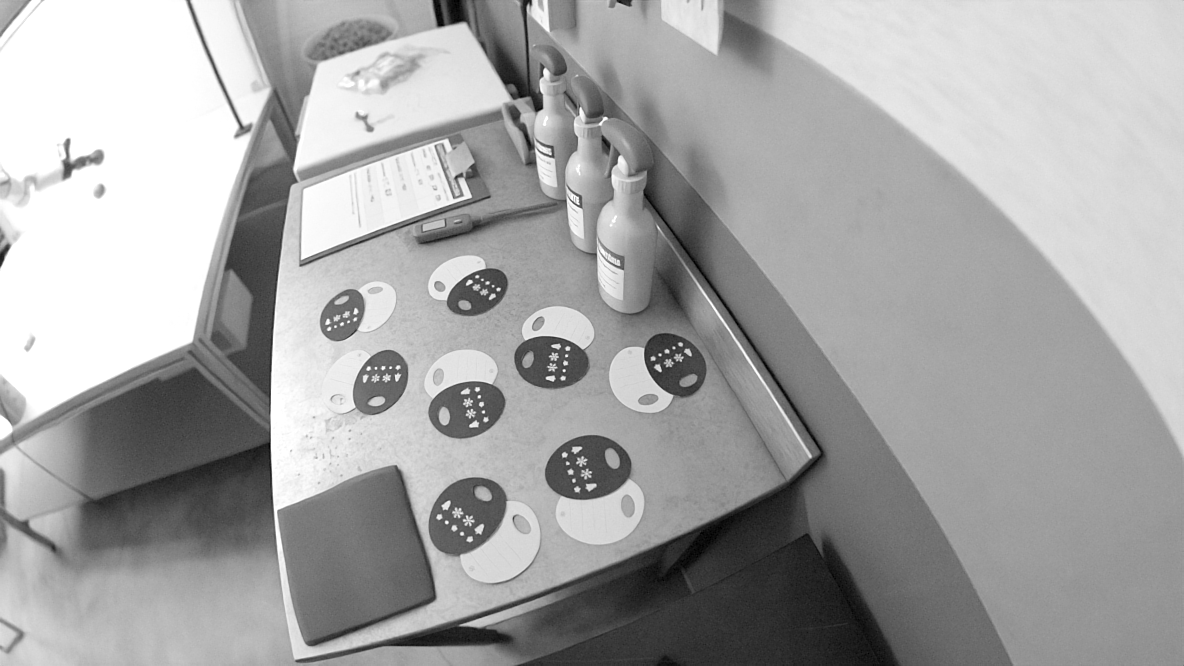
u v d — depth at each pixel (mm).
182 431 1113
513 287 622
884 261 282
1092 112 122
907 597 330
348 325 584
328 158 828
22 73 648
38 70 720
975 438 241
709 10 299
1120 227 126
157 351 704
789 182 350
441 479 466
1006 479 220
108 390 697
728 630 377
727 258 485
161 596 989
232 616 1004
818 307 366
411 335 576
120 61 1003
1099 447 154
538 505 452
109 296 799
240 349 1293
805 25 269
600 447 489
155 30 1020
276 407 510
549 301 607
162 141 1274
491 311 598
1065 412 175
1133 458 133
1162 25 64
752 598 394
